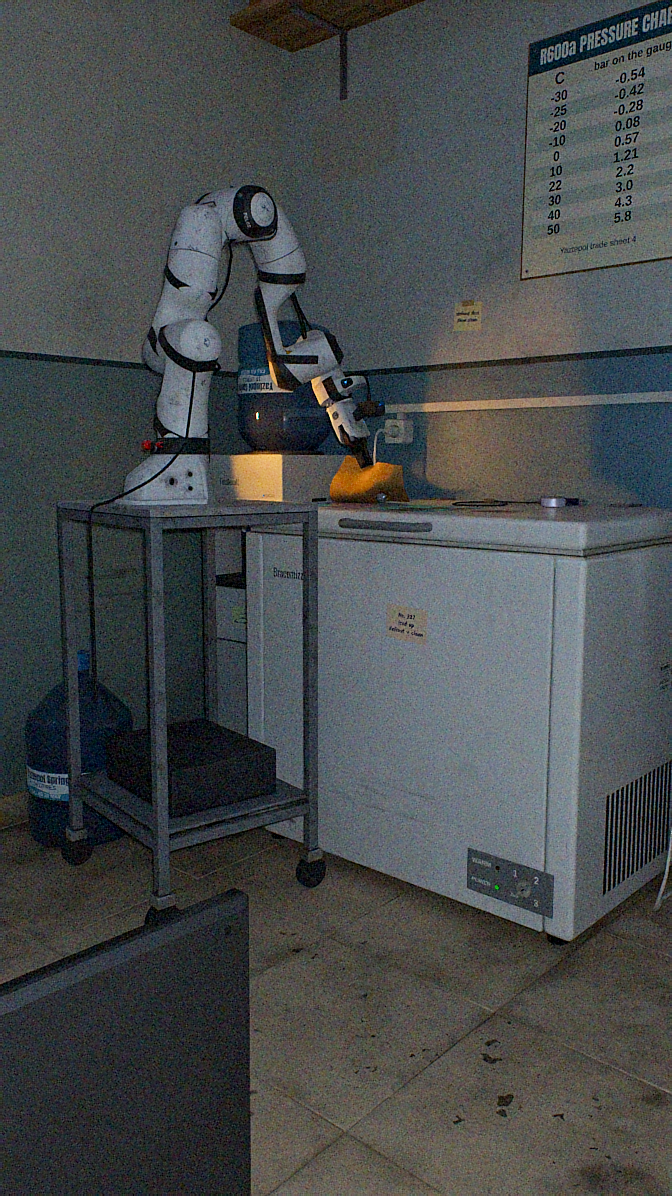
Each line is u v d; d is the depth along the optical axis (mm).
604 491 2442
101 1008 712
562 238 2440
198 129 2800
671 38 2217
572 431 2483
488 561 1902
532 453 2567
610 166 2340
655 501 2356
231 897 808
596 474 2451
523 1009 1716
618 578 1873
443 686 2009
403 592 2053
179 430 2054
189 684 2976
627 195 2319
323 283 2992
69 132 2495
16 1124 672
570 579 1786
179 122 2748
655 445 2342
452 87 2615
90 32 2515
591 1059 1578
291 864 2315
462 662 1970
